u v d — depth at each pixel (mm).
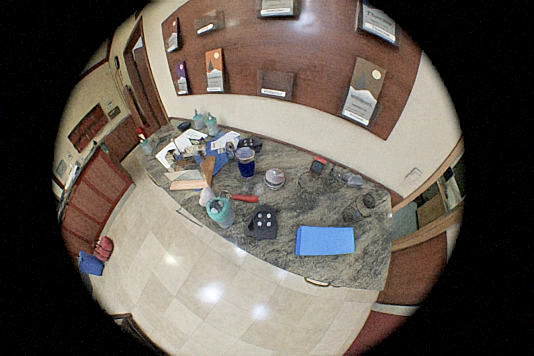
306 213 377
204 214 377
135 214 1179
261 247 317
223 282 843
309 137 499
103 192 839
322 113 388
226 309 659
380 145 324
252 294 779
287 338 420
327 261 276
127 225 1049
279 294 772
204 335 397
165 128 779
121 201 1203
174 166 398
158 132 755
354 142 393
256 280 869
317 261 280
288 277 876
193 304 642
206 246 1058
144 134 1823
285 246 317
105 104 981
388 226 302
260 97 460
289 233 340
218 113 639
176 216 1235
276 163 509
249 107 525
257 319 601
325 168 492
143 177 1602
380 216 336
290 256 298
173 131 727
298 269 272
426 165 189
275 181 410
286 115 474
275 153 546
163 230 1109
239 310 663
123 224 1041
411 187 301
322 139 471
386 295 383
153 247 957
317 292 741
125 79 710
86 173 500
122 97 1288
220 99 553
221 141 602
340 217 358
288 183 449
